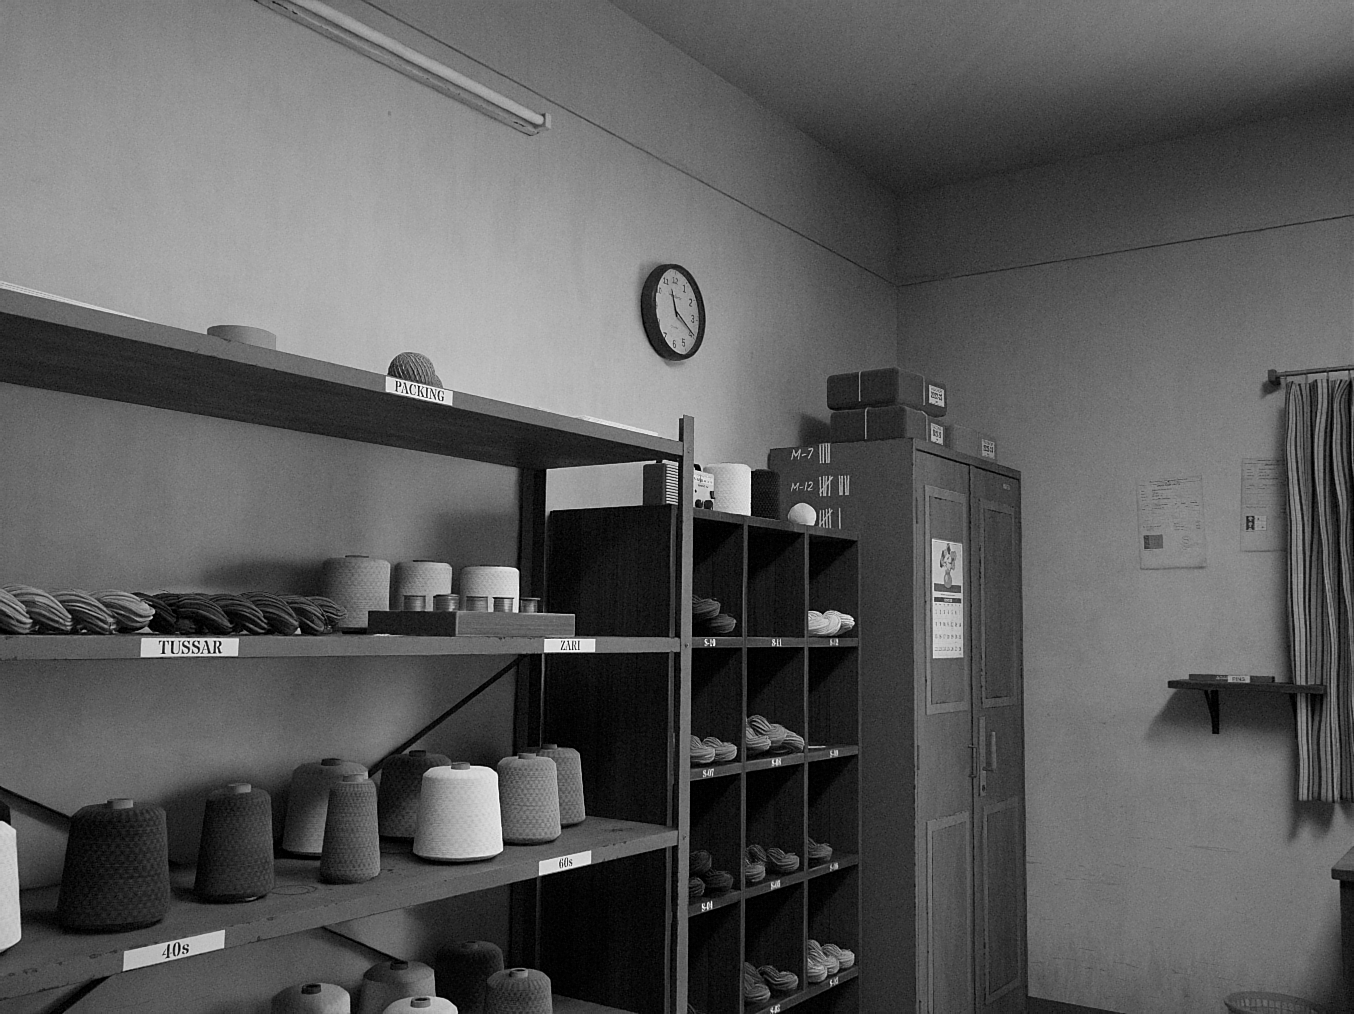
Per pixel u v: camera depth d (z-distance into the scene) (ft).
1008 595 13.827
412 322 8.946
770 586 11.136
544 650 7.605
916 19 11.283
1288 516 12.466
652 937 9.088
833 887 11.636
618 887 9.299
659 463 10.020
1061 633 14.145
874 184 15.315
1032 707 14.258
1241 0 10.867
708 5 11.081
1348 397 12.491
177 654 5.587
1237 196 13.485
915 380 12.604
